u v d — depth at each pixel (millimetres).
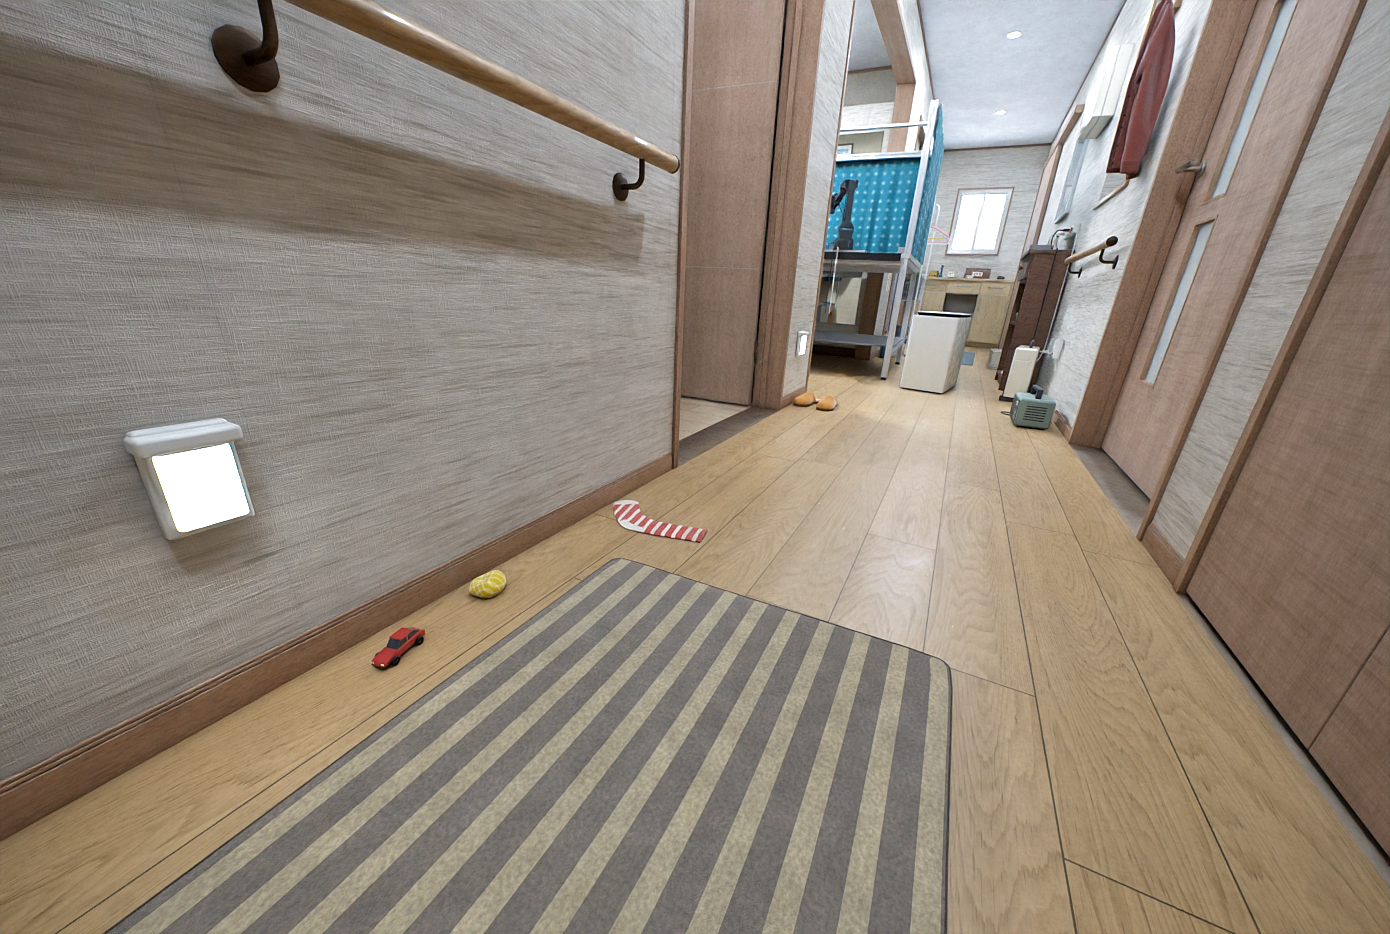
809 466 1580
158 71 449
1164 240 1711
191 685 562
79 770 490
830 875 461
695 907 431
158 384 489
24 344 415
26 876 430
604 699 642
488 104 737
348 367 640
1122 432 1769
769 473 1498
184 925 401
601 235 1012
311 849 458
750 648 749
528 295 877
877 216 4063
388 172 635
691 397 2497
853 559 1031
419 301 705
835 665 725
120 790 504
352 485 674
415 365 719
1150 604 930
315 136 560
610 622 789
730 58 1939
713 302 2263
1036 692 701
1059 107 4794
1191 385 1342
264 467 581
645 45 1014
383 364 678
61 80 404
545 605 829
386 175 634
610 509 1197
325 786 514
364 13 519
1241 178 1327
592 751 569
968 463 1700
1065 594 947
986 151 6126
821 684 688
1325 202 815
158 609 524
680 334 1359
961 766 582
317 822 481
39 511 440
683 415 2131
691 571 953
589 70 896
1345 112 816
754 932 416
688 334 2363
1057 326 2893
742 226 2108
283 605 629
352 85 582
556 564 951
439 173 693
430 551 805
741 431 1933
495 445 879
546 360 947
